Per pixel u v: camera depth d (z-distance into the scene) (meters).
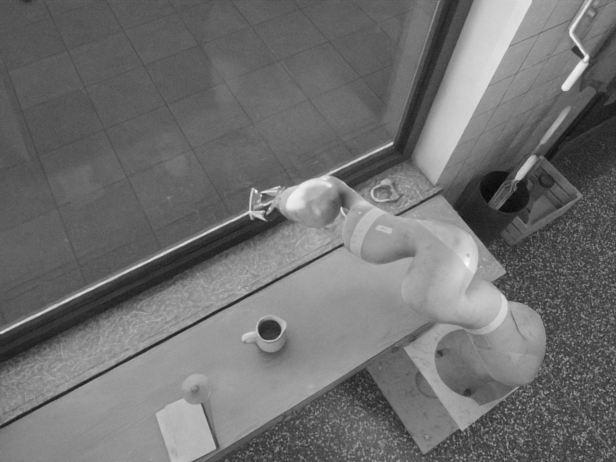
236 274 1.645
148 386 1.453
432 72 1.443
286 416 1.518
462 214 2.040
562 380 1.978
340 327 1.563
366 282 1.645
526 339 1.142
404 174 1.877
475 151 1.772
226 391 1.453
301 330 1.555
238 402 1.438
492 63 1.290
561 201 2.430
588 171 2.533
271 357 1.508
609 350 2.046
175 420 1.394
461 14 1.264
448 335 1.570
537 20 1.177
